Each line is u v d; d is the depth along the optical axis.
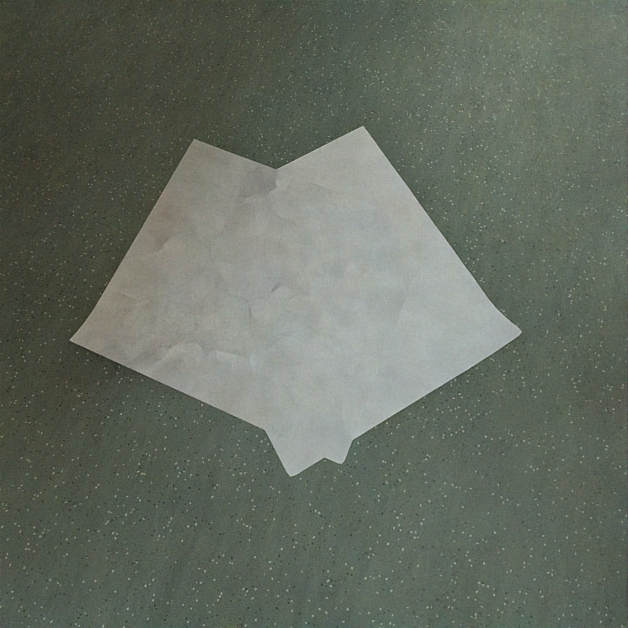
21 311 0.461
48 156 0.517
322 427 0.423
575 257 0.475
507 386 0.435
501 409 0.429
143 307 0.461
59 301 0.464
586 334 0.450
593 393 0.432
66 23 0.577
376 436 0.422
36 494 0.409
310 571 0.389
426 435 0.422
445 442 0.420
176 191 0.501
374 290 0.463
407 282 0.465
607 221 0.487
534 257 0.475
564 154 0.513
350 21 0.574
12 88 0.546
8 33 0.572
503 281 0.467
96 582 0.387
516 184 0.502
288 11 0.580
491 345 0.435
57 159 0.516
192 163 0.512
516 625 0.376
